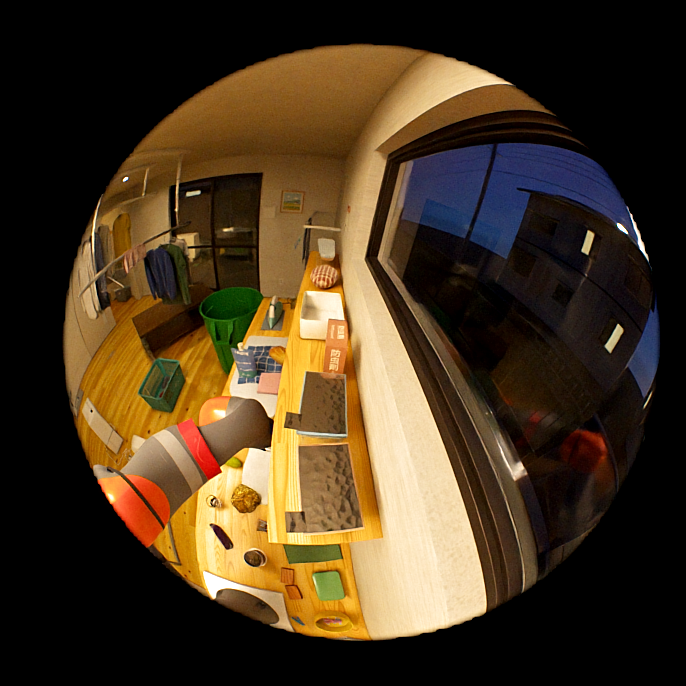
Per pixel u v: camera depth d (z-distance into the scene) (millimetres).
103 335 1515
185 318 2214
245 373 957
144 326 1548
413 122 254
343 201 1565
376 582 253
